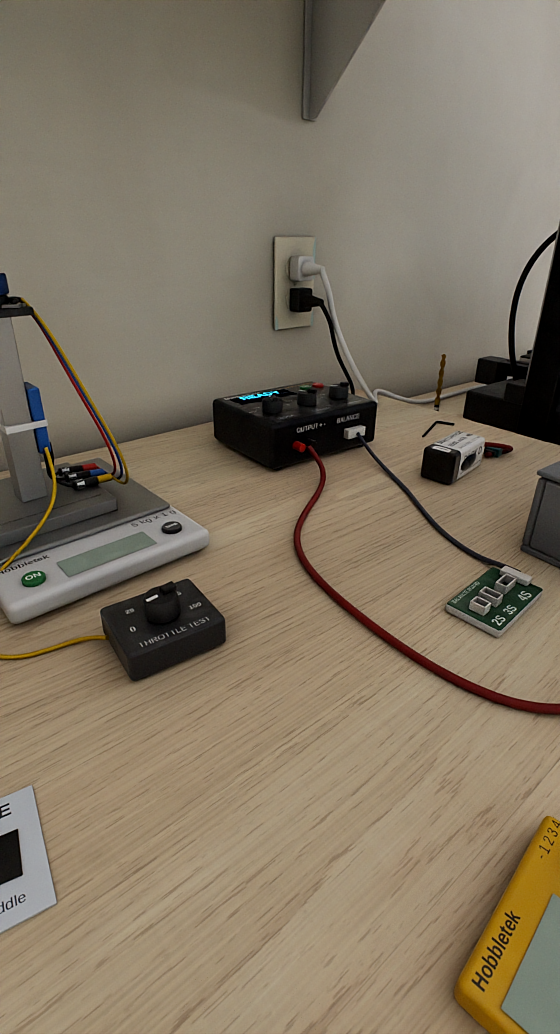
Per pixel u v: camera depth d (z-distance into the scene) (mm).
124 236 551
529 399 698
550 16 833
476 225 907
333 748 249
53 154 484
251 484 516
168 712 268
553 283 632
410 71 701
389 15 649
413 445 613
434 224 840
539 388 683
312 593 359
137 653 277
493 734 255
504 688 282
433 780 234
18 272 502
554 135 955
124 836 211
